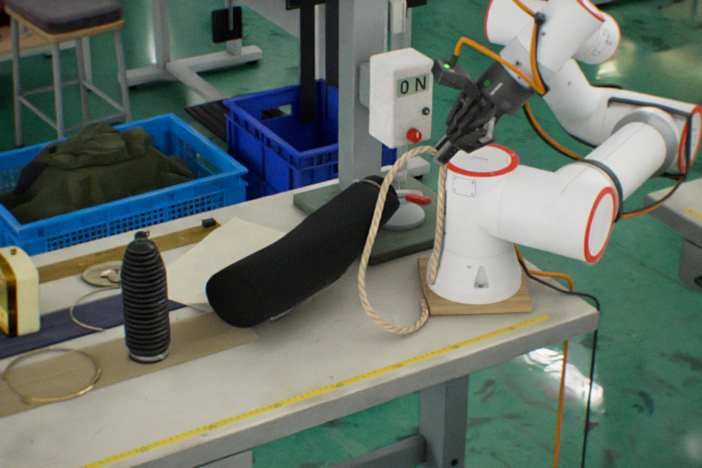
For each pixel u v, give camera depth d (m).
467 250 2.248
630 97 2.531
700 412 3.367
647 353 3.583
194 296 2.309
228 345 2.186
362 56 2.455
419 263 2.382
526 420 3.333
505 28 2.227
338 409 2.086
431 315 2.269
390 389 2.123
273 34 5.474
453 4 5.783
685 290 3.851
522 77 2.097
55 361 2.144
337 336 2.214
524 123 4.782
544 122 4.791
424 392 2.640
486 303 2.272
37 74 5.109
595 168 2.231
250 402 2.060
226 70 5.158
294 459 3.197
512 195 2.180
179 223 2.527
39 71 5.133
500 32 2.234
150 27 5.526
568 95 2.433
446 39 5.445
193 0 5.795
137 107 4.866
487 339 2.210
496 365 3.530
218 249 2.446
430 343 2.199
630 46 5.400
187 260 2.412
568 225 2.140
